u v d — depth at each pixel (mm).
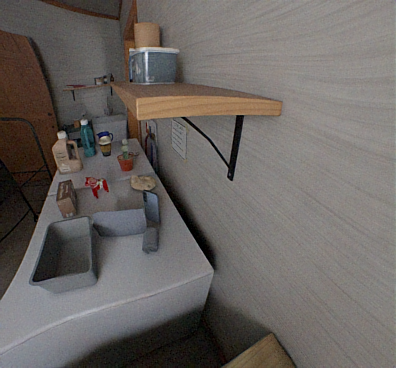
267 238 425
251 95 324
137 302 482
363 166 203
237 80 401
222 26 387
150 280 521
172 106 227
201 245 859
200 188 736
